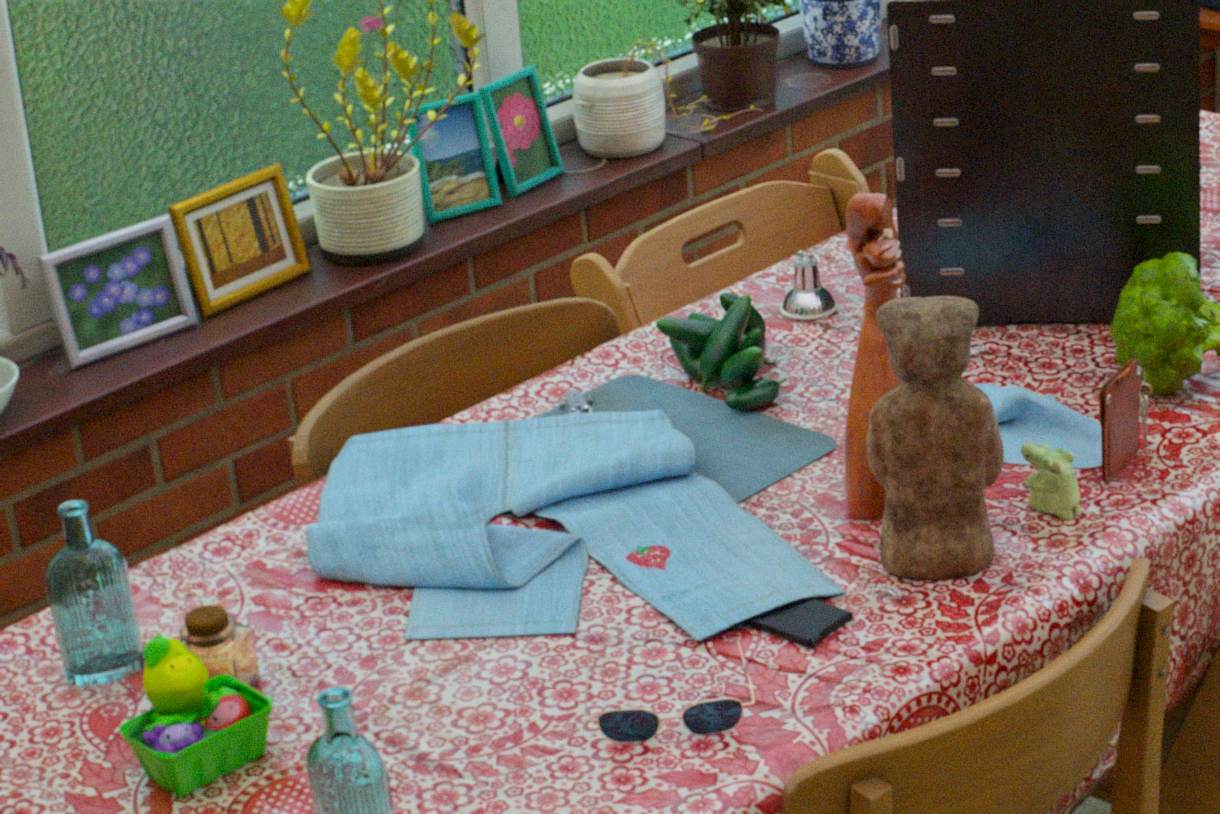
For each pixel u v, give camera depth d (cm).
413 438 265.4
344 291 343.6
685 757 210.6
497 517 250.8
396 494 254.5
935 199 283.8
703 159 399.5
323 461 264.7
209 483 336.7
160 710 207.5
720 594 233.6
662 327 275.4
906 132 280.8
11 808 203.6
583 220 382.1
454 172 366.5
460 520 240.2
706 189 401.6
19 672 224.9
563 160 387.7
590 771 209.0
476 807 204.4
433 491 251.6
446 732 214.9
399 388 278.3
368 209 347.4
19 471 311.6
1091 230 284.5
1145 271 268.8
